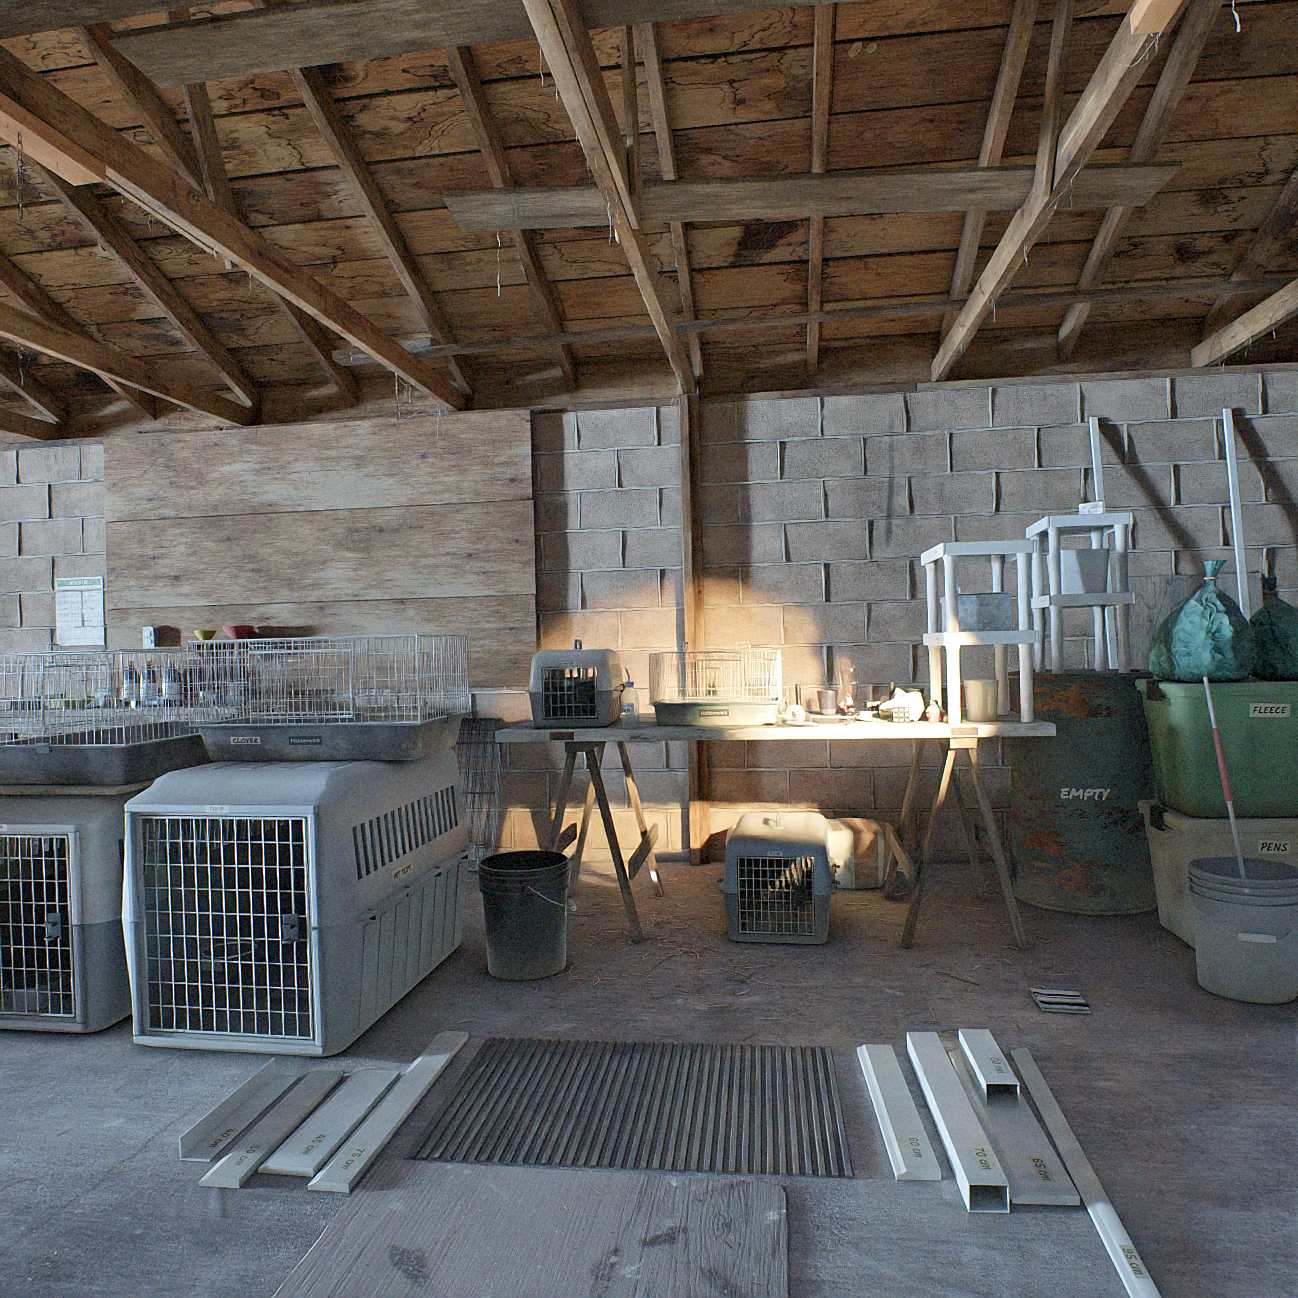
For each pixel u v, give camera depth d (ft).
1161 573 14.251
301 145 11.810
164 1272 5.313
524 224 9.538
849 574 14.932
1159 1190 5.866
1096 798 11.747
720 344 15.309
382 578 15.868
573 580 15.575
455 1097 7.381
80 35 9.975
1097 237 12.825
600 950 10.951
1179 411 14.197
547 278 13.976
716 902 12.860
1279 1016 8.457
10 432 16.217
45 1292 5.138
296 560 16.091
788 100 11.030
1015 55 9.953
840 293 14.107
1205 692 10.113
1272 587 10.656
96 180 7.370
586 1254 5.405
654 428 15.338
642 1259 5.348
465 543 15.652
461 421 15.646
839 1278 5.158
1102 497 14.124
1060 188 8.289
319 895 8.065
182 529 16.399
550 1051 8.179
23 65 6.602
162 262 13.810
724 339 15.188
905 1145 6.410
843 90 10.888
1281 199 12.001
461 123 11.452
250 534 16.212
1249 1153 6.239
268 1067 7.723
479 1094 7.431
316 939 8.044
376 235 13.230
